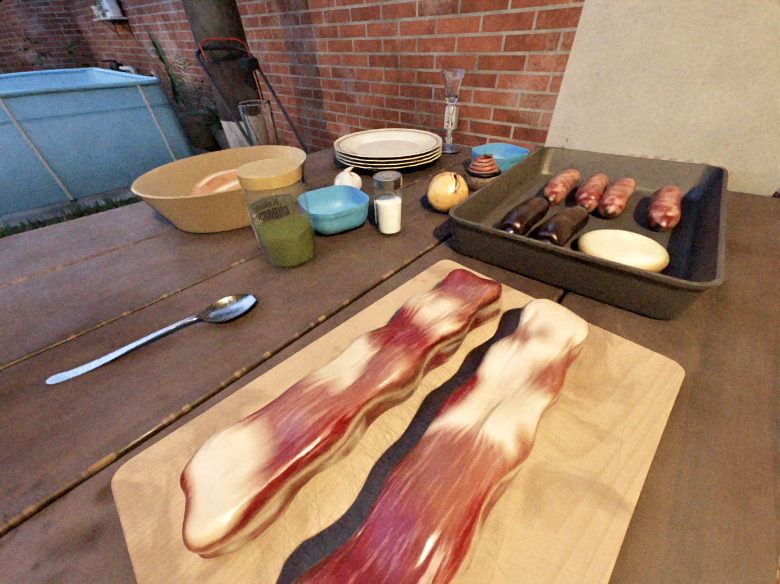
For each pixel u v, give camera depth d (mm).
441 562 140
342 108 2469
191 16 2045
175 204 451
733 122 1218
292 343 320
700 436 236
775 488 210
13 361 315
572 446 215
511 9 1482
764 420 245
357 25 2036
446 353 265
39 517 210
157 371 297
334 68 2328
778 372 277
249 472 173
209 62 2182
